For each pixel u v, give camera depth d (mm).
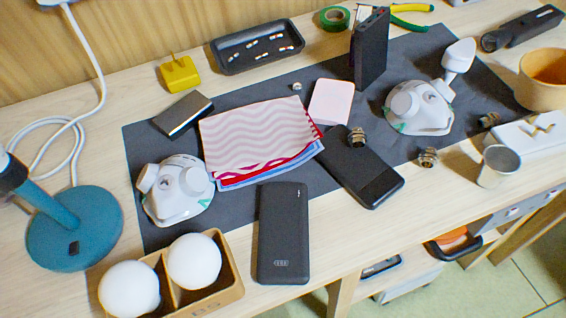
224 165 567
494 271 1290
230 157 577
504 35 657
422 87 577
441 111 561
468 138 585
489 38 666
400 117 581
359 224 518
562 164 548
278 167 567
